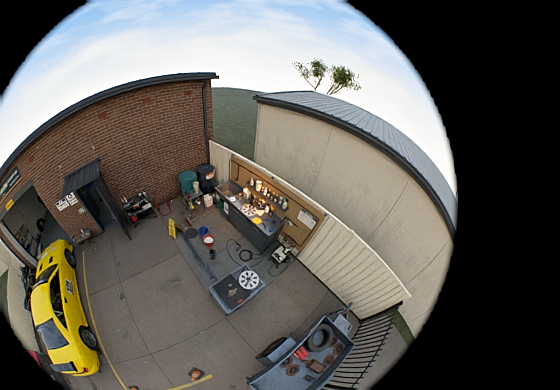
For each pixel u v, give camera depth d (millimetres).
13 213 1974
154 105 3206
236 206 3844
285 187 2957
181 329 2412
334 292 2584
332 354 1195
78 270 3128
